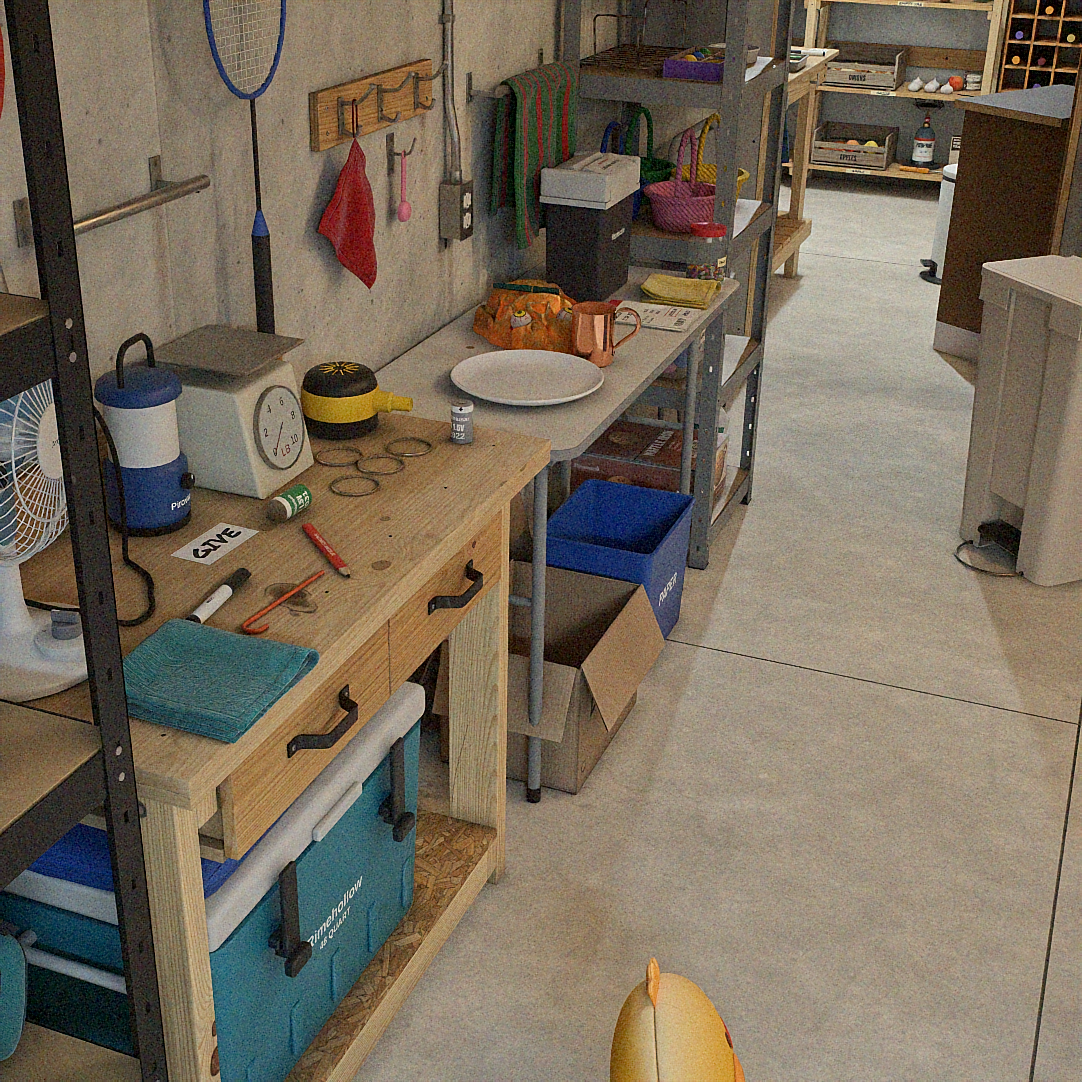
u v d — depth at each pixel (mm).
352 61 2515
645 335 2971
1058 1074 2244
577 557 3160
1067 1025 2335
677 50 3850
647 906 2566
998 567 3755
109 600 1321
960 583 3672
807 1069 2241
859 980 2414
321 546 1947
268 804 1719
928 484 4212
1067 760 2991
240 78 2216
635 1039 1861
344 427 2278
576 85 3264
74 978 1881
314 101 2402
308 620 1784
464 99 2951
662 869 2656
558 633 3148
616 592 3058
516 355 2792
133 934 1455
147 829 1594
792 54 5405
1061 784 2916
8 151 1790
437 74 2678
